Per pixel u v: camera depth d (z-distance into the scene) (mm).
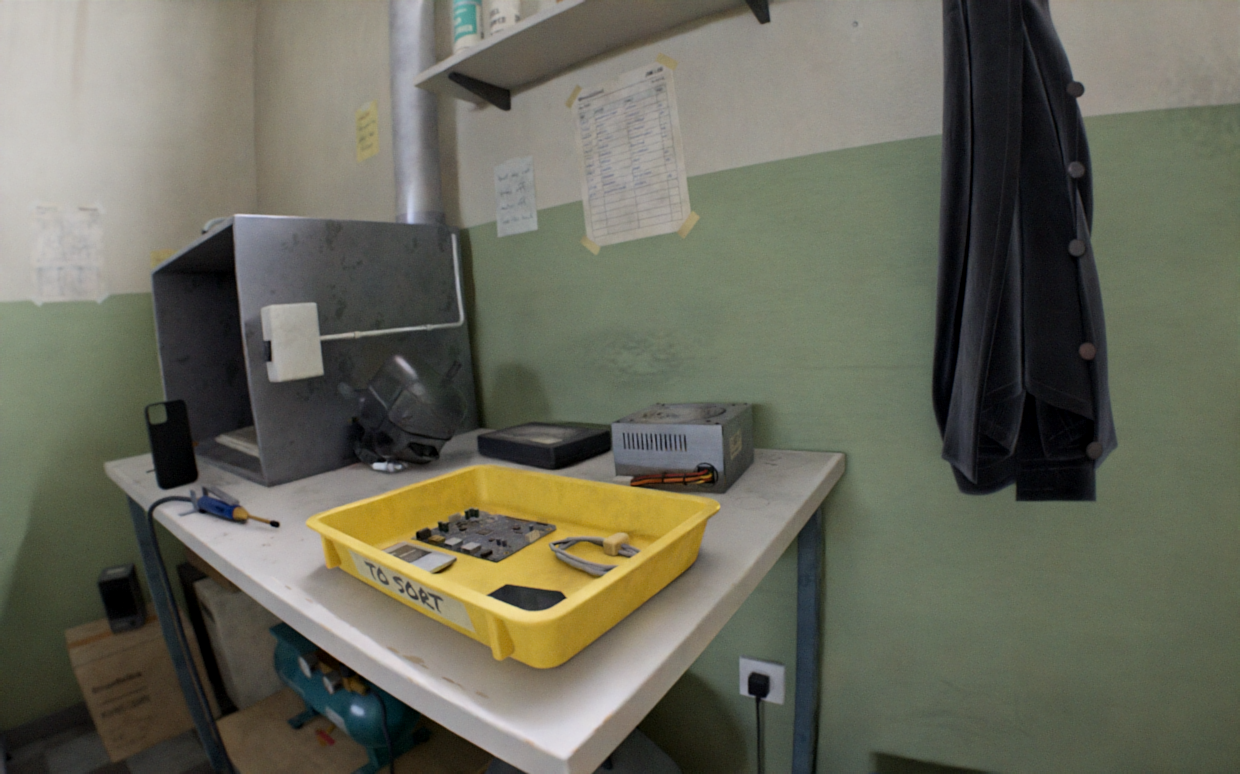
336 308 931
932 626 753
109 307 1415
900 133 703
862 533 803
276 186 1703
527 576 480
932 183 690
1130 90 530
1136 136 536
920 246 711
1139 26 508
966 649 725
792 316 827
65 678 1218
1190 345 532
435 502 625
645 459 715
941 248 587
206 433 1231
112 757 1093
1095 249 586
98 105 1343
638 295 974
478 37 989
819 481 676
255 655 1381
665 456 701
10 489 1164
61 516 1276
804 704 810
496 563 511
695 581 457
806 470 726
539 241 1082
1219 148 481
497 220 1135
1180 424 546
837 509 822
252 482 859
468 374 1182
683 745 1044
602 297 1016
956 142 539
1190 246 519
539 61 957
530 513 624
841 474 770
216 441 1193
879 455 778
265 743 1119
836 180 763
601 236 999
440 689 328
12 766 989
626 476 726
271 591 468
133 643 1204
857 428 792
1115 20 523
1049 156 494
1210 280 510
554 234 1060
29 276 1220
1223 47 455
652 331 967
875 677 809
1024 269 526
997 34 505
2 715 1050
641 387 994
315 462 891
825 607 848
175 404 841
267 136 1719
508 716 301
